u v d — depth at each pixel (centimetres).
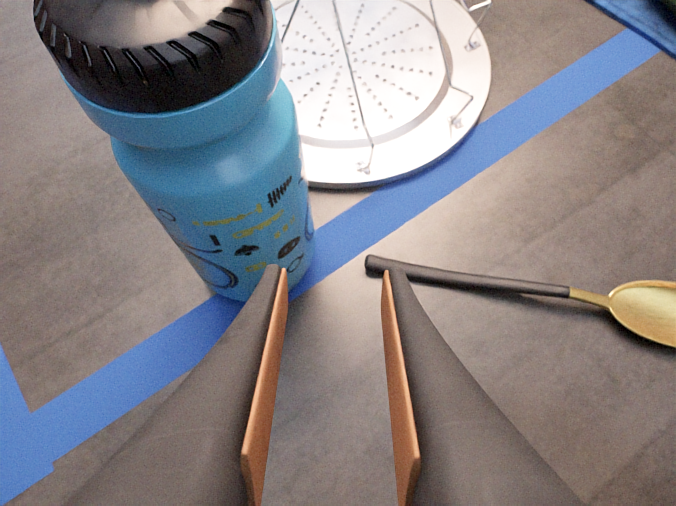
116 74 12.8
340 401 27.0
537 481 5.8
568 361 27.5
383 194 32.5
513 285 28.3
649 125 34.2
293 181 20.4
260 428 7.2
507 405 26.6
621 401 26.5
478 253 30.5
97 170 34.0
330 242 31.1
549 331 28.3
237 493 6.2
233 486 6.1
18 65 38.5
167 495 5.6
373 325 28.7
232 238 20.6
